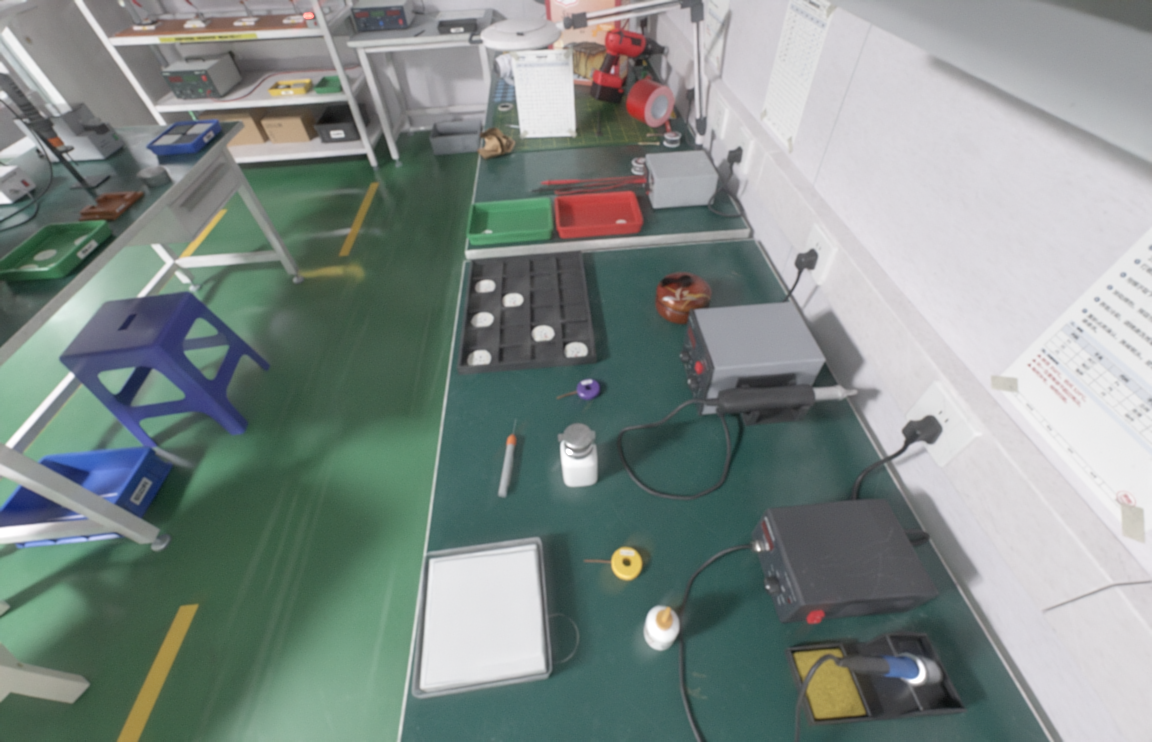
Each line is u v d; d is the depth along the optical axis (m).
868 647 0.598
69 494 1.220
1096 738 0.510
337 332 2.121
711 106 1.389
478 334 1.009
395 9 2.697
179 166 1.636
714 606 0.640
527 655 0.583
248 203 2.050
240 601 1.368
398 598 1.355
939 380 0.621
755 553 0.684
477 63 3.315
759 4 1.122
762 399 0.728
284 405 1.850
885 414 0.794
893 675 0.492
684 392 0.887
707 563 0.669
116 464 1.644
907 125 0.694
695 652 0.604
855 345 0.861
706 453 0.799
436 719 0.569
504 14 3.117
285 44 3.090
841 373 0.913
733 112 1.230
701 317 0.829
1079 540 0.472
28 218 1.415
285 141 3.186
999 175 0.560
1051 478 0.516
